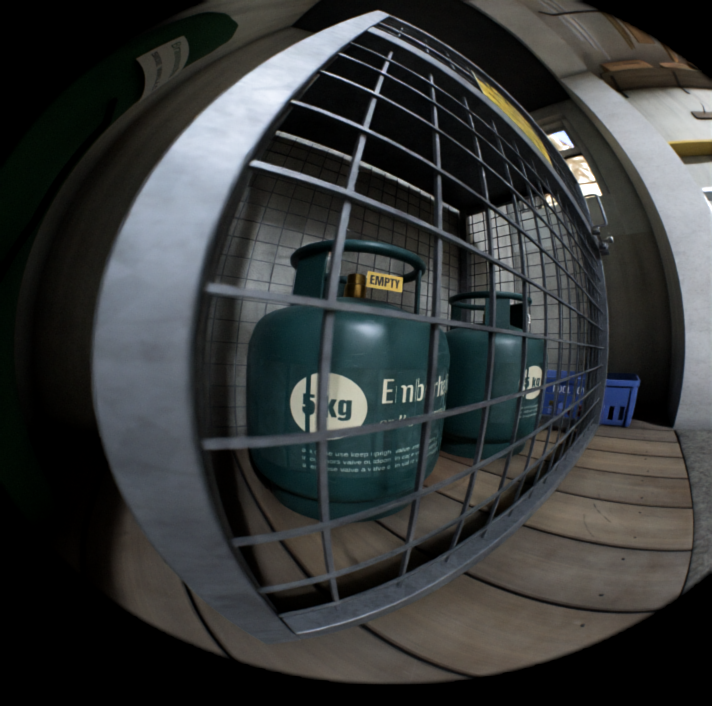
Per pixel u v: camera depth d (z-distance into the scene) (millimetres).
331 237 615
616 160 771
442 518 251
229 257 462
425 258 826
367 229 685
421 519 250
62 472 97
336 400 227
